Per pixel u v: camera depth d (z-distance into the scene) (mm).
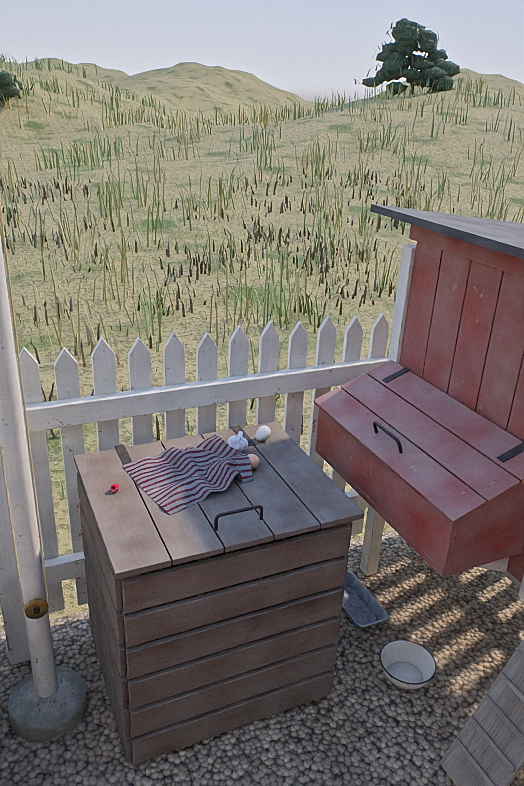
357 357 2267
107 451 1888
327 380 2200
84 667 2046
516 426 1690
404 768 1785
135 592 1492
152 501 1672
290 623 1755
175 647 1615
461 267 1799
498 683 1717
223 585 1597
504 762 1633
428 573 2526
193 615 1596
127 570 1429
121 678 1616
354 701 1975
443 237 1849
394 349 2120
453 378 1892
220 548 1514
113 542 1513
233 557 1574
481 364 1778
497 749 1657
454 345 1869
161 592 1524
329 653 1877
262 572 1635
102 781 1713
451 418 1813
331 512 1662
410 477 1665
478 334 1773
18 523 1595
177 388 1984
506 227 1943
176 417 2063
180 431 2090
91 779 1717
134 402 1934
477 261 1738
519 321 1633
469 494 1562
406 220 1812
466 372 1838
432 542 1619
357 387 2065
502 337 1694
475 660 2142
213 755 1794
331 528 1695
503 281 1664
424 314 1975
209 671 1700
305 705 1955
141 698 1637
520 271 1607
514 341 1658
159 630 1570
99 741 1817
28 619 1726
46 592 1686
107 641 1750
